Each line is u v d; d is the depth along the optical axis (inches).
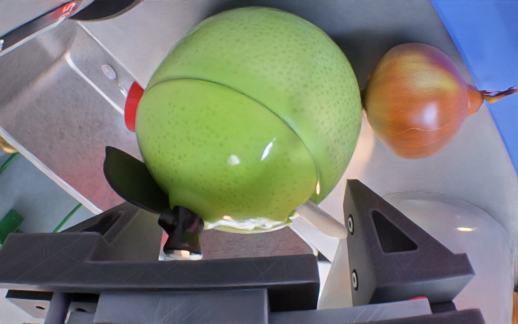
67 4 4.25
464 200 6.97
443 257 3.82
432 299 4.06
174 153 4.10
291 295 3.00
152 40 7.37
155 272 2.97
